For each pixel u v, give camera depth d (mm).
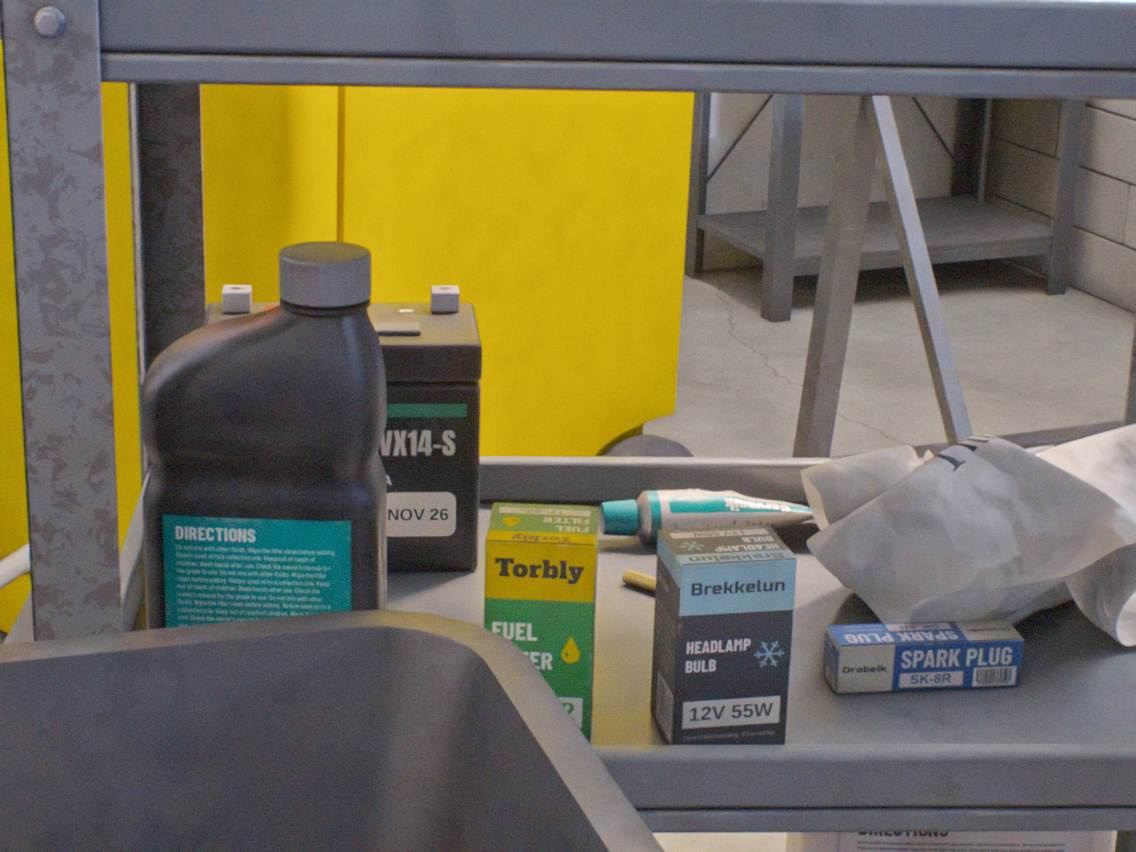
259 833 887
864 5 873
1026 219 3701
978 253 3552
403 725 890
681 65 877
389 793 895
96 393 902
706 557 1014
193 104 1260
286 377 950
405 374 1193
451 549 1229
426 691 884
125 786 867
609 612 1189
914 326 3435
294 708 882
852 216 2504
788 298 3430
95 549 924
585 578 1002
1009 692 1109
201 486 966
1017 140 3780
